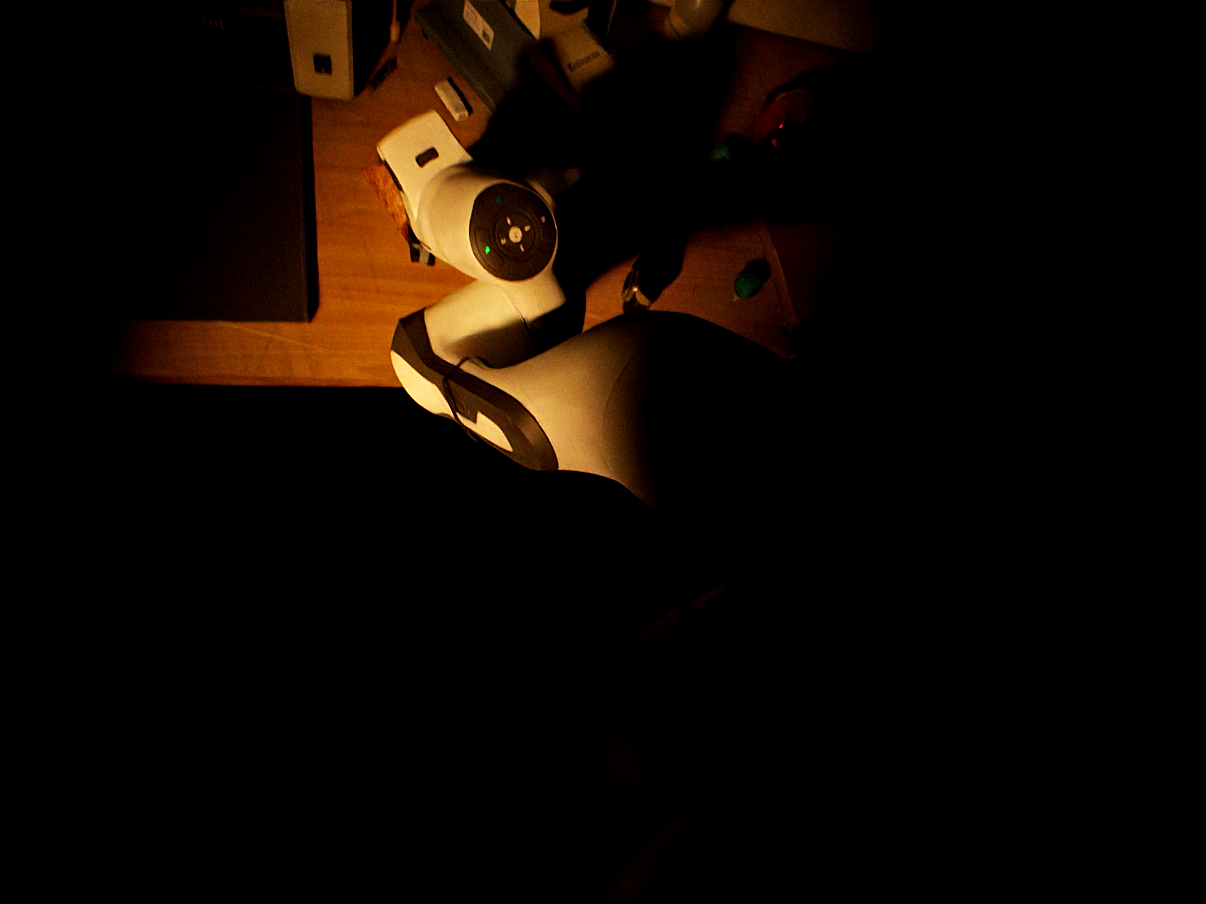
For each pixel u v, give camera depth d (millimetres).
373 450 1624
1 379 662
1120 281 1066
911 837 273
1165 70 1397
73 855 1243
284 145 799
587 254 919
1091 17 1270
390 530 1591
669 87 1053
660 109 1035
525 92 885
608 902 471
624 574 1773
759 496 267
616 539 1790
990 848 280
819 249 1043
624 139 860
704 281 979
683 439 287
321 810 1399
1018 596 282
